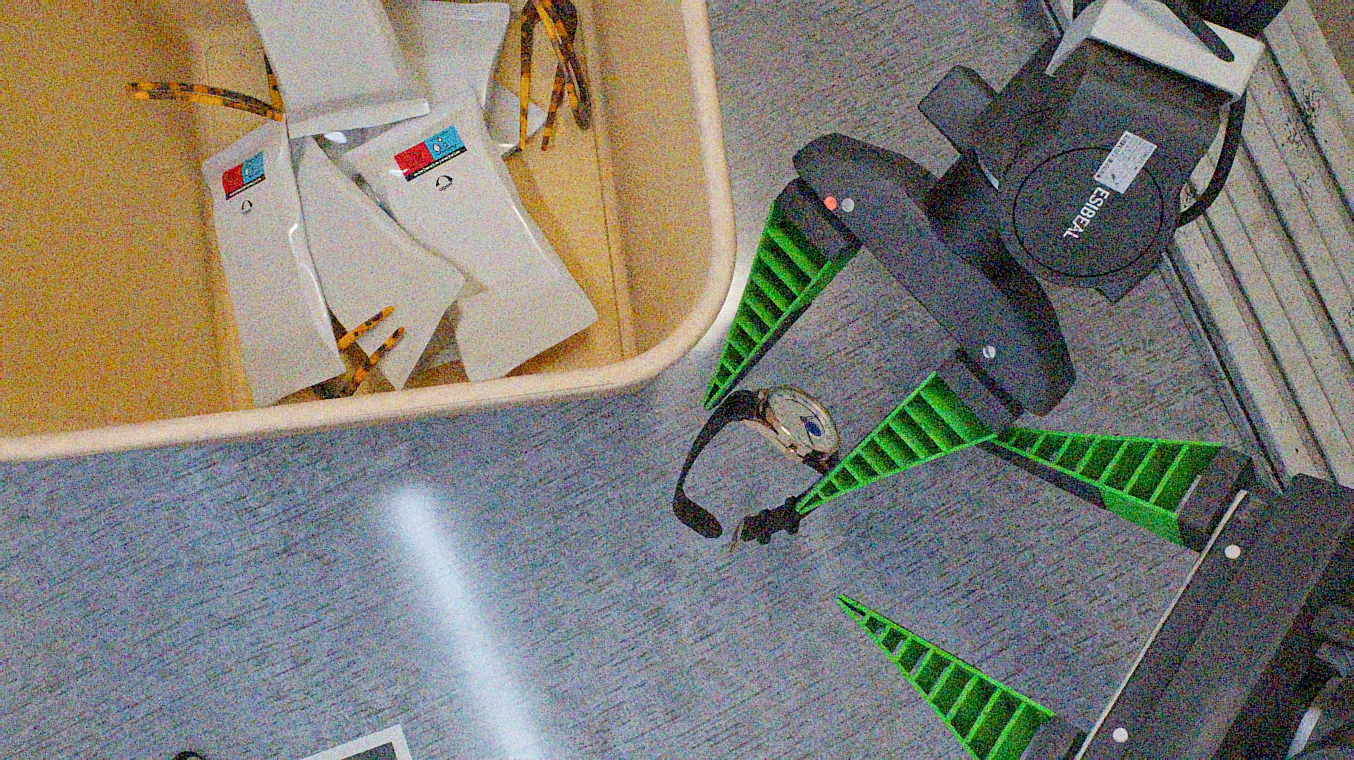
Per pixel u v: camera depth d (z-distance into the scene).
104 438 0.483
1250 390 0.795
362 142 0.798
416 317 0.739
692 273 0.560
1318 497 0.473
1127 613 0.820
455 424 0.816
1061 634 0.818
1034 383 0.556
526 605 0.808
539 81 0.829
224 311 0.812
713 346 0.826
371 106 0.768
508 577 0.809
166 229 0.744
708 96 0.501
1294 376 0.796
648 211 0.678
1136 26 0.452
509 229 0.766
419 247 0.735
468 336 0.765
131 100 0.724
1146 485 0.582
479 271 0.764
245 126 0.820
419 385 0.810
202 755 0.794
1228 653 0.460
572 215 0.823
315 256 0.774
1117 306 0.837
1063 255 0.470
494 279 0.765
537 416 0.819
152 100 0.751
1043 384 0.555
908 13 0.849
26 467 0.805
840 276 0.833
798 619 0.813
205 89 0.755
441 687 0.802
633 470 0.818
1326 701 0.493
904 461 0.611
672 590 0.812
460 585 0.808
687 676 0.808
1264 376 0.795
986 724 0.553
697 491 0.818
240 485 0.809
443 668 0.803
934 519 0.821
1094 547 0.823
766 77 0.842
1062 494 0.825
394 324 0.745
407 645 0.804
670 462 0.819
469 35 0.792
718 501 0.818
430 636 0.805
